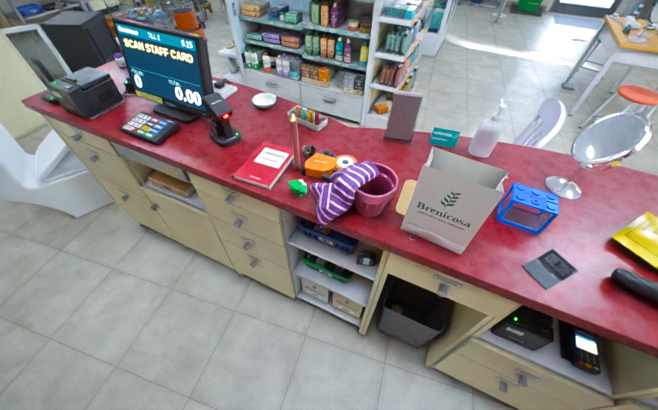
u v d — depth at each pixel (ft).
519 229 2.836
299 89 9.688
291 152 3.504
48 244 6.458
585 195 3.153
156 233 6.689
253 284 5.882
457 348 3.825
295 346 5.116
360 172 2.694
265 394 4.637
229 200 3.527
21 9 13.842
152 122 3.824
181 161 3.450
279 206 3.113
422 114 10.192
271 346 5.111
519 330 3.135
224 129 3.529
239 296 5.711
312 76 9.207
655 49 8.129
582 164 2.819
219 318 5.424
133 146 3.685
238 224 3.897
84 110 3.937
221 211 4.055
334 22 8.029
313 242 3.914
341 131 3.894
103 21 10.421
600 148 2.708
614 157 2.549
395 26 7.660
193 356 4.991
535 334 3.066
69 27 9.494
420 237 2.759
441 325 4.361
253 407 4.522
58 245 6.444
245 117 4.093
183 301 5.632
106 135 3.817
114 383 4.714
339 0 7.905
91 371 4.823
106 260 6.208
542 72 12.531
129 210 6.125
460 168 2.328
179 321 5.379
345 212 2.954
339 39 8.327
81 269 6.061
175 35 3.328
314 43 8.715
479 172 2.268
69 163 6.970
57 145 6.114
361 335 5.251
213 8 18.003
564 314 2.313
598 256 2.642
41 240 6.526
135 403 4.539
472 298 2.841
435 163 2.417
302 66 9.119
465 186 2.115
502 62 13.170
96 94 4.004
